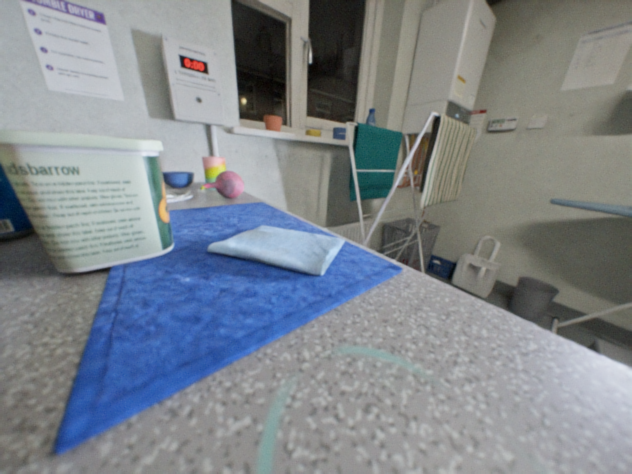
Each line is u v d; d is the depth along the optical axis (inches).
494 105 61.91
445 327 5.96
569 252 55.13
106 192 6.97
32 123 21.05
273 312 5.96
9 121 20.19
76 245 6.94
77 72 21.78
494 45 59.59
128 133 25.56
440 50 47.64
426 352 5.14
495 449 3.42
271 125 36.26
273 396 4.02
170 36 23.23
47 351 4.63
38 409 3.61
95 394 3.74
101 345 4.67
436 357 5.02
